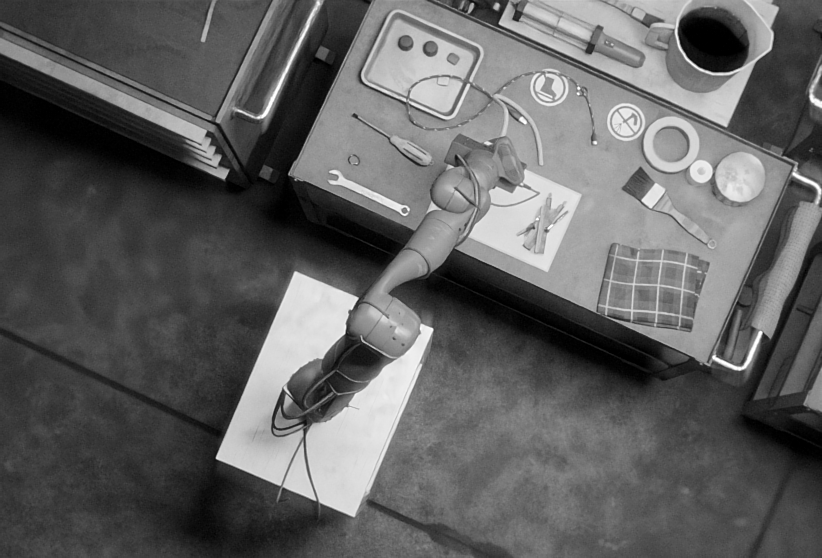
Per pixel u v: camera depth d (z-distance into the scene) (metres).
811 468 4.612
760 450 4.616
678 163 3.816
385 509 4.599
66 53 3.744
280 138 4.685
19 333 4.637
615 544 4.593
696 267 3.827
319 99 4.695
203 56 3.740
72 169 4.676
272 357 3.821
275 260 4.656
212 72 3.737
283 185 4.674
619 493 4.605
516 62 3.873
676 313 3.818
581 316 4.145
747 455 4.614
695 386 4.630
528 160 3.854
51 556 4.585
